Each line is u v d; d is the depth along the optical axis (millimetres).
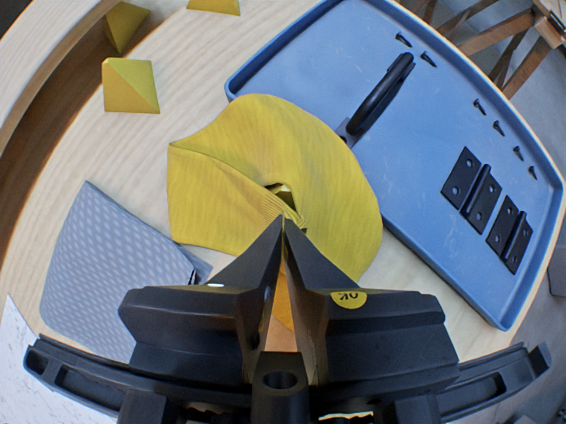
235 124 161
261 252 91
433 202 175
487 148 181
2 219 162
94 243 148
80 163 171
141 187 171
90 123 174
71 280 146
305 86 178
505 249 169
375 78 181
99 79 177
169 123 176
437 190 176
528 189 180
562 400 866
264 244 96
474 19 1054
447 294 173
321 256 89
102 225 150
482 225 172
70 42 121
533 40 1091
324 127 169
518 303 159
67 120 173
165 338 53
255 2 188
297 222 116
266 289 85
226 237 166
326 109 177
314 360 63
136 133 174
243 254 89
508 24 377
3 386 140
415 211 174
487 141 182
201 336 51
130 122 175
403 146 177
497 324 152
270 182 133
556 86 1061
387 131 178
